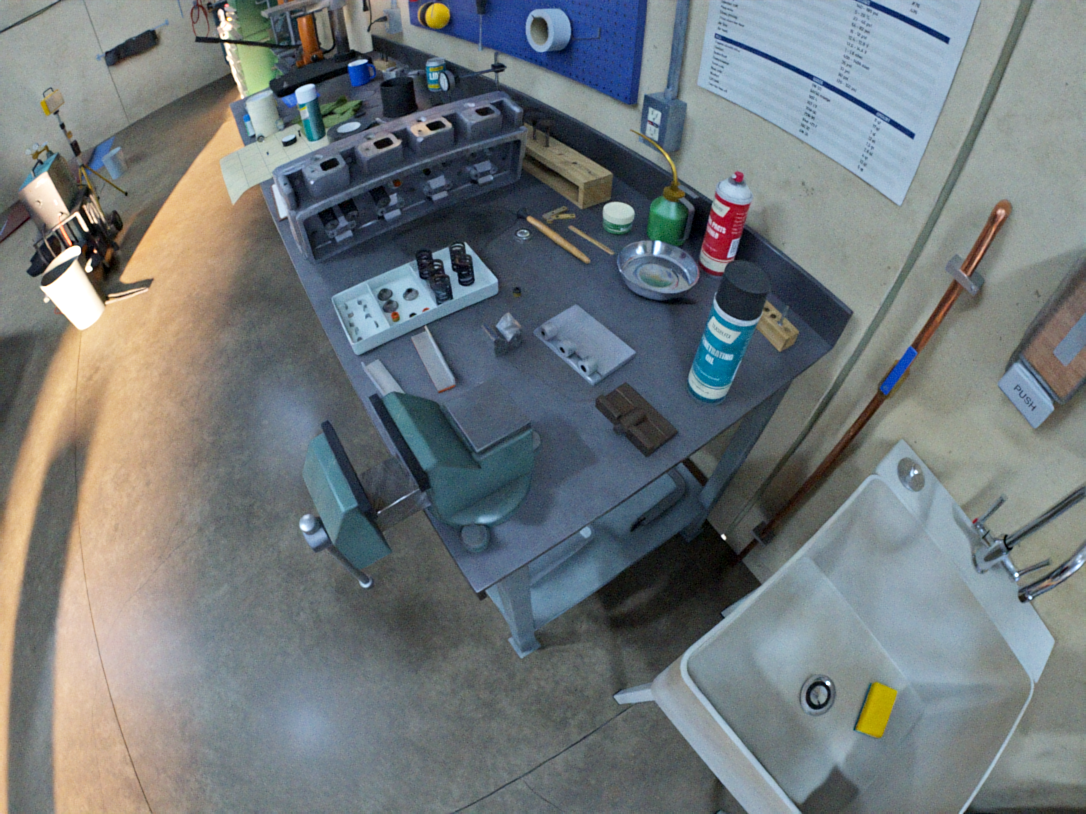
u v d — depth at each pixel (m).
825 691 0.828
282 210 1.080
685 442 0.738
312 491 0.543
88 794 0.939
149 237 2.645
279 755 1.175
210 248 2.483
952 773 0.522
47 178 1.717
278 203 1.101
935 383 0.699
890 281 0.696
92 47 3.291
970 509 0.712
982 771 0.460
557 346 0.806
